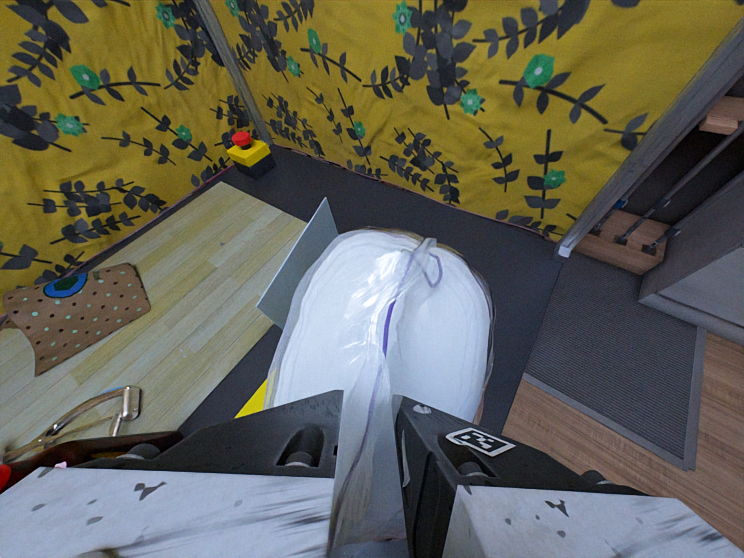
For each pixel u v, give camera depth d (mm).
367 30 351
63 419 330
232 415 323
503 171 389
